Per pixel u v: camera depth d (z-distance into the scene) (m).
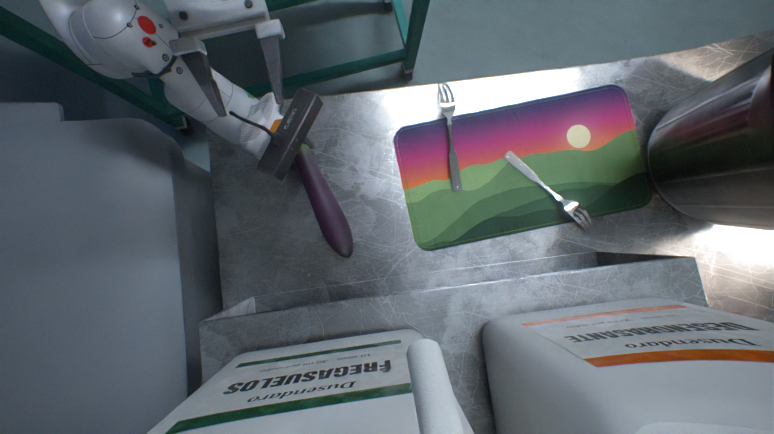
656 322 0.386
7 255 0.611
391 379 0.315
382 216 0.713
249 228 0.702
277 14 1.619
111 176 0.629
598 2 1.673
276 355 0.437
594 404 0.252
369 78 1.610
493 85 0.742
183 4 0.334
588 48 1.655
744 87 0.549
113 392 0.602
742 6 1.684
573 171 0.731
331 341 0.465
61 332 0.603
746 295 0.724
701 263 0.726
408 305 0.494
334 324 0.489
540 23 1.657
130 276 0.618
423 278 0.700
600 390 0.258
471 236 0.713
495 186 0.723
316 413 0.272
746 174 0.543
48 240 0.614
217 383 0.368
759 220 0.596
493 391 0.459
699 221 0.733
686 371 0.277
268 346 0.484
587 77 0.750
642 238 0.727
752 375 0.275
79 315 0.606
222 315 0.544
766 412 0.244
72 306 0.607
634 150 0.738
